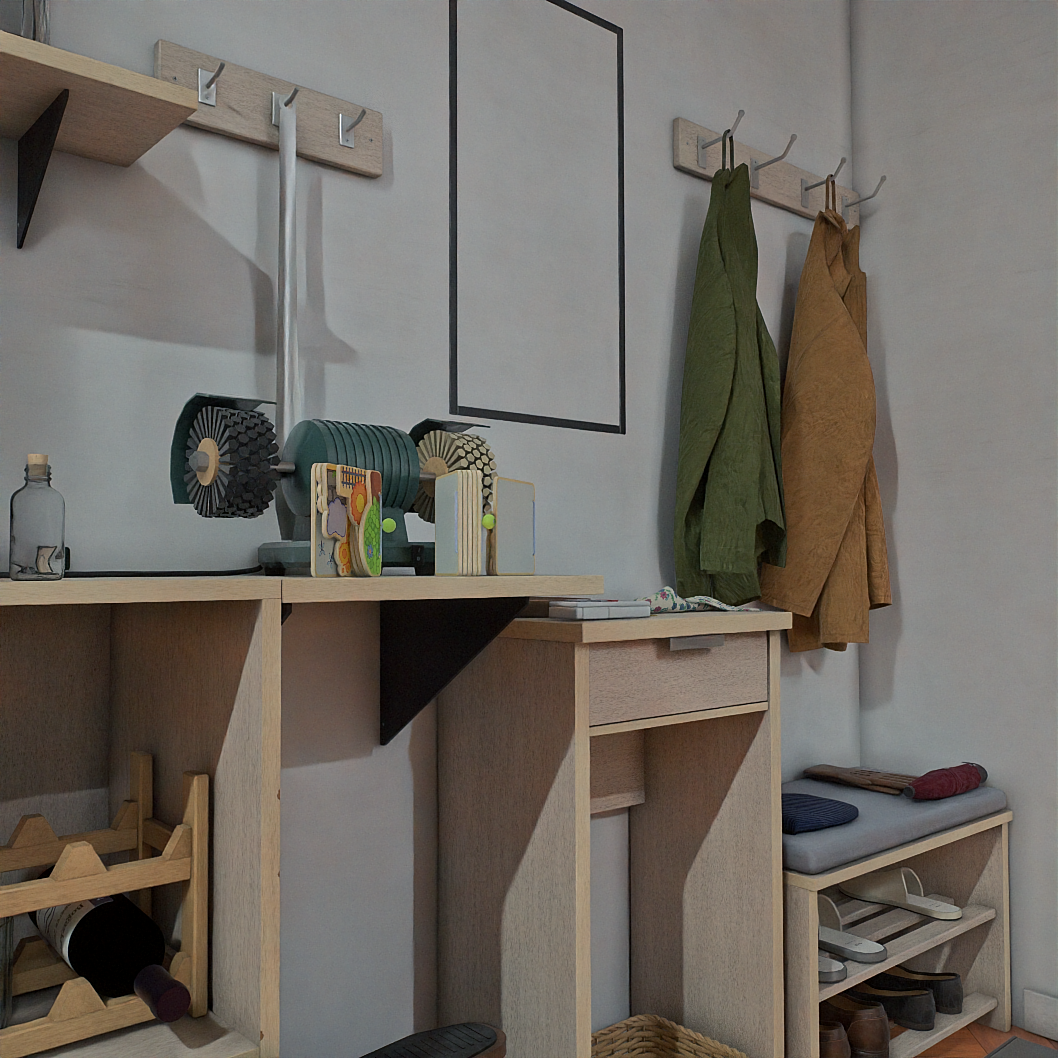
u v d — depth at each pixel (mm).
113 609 1201
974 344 2080
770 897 1553
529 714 1361
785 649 2089
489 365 1604
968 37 2101
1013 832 2003
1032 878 1975
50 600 799
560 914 1309
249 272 1345
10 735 1135
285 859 1357
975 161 2085
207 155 1312
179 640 1053
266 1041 906
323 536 1018
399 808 1475
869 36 2272
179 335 1282
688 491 1796
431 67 1546
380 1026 1445
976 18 2089
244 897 931
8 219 1156
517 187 1652
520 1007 1364
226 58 1332
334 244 1429
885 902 2006
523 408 1648
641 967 1749
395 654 1429
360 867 1430
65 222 1196
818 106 2218
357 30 1463
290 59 1392
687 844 1677
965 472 2089
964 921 1914
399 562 1190
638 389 1825
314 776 1388
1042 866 1961
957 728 2092
